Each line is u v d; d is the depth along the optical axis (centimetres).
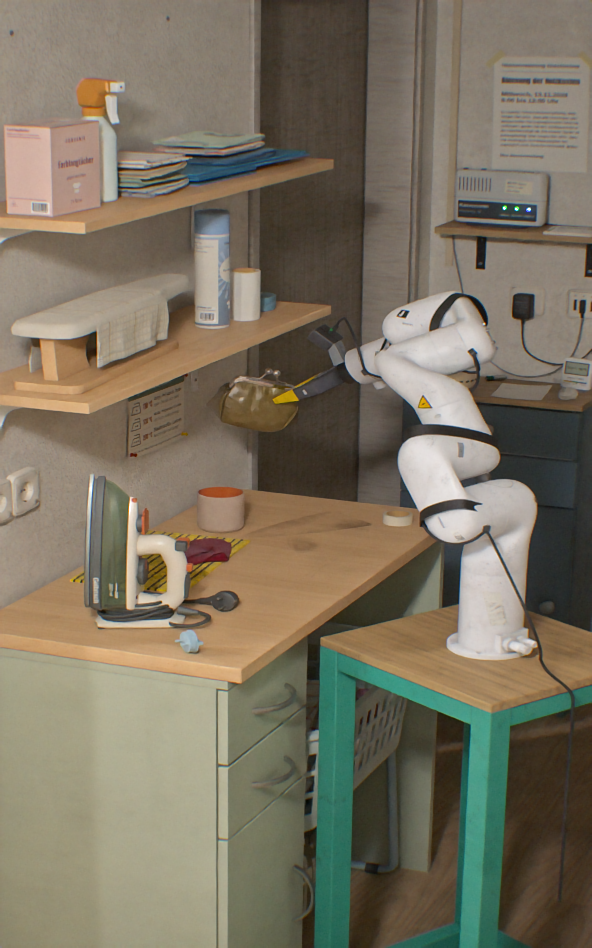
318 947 348.5
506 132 474.7
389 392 492.0
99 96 312.7
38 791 330.6
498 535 314.7
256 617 331.1
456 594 493.6
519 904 401.5
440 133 481.3
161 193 323.7
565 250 479.1
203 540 368.9
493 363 492.6
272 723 328.7
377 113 470.7
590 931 390.7
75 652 318.8
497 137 475.7
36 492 339.6
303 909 392.5
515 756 472.7
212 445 400.4
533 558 483.1
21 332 309.2
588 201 473.3
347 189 471.4
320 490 487.0
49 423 342.7
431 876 413.3
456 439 311.8
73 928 337.2
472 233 470.4
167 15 356.9
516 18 465.7
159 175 322.2
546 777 461.2
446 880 411.6
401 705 397.5
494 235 468.6
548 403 468.9
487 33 469.4
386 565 358.0
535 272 483.5
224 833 319.8
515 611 319.6
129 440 368.3
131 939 333.4
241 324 364.8
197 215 354.4
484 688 308.1
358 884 409.8
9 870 338.2
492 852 311.6
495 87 472.5
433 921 394.6
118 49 343.6
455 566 491.3
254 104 390.8
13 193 303.3
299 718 338.8
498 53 469.7
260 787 328.4
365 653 322.4
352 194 474.0
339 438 490.8
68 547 355.1
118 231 353.5
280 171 356.0
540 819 439.7
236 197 392.8
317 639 403.4
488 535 307.8
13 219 300.7
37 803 331.5
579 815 441.7
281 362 458.6
